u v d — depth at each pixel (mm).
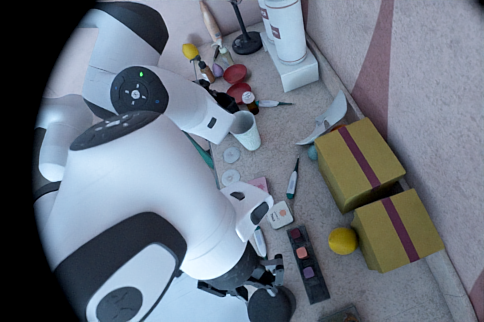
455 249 382
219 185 652
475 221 307
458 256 379
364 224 398
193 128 393
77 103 509
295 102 730
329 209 571
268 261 315
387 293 472
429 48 274
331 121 613
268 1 520
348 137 465
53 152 434
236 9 748
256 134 625
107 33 260
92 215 124
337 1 455
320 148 466
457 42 227
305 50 675
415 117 369
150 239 140
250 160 668
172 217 166
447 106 287
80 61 789
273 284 350
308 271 448
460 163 302
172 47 915
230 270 248
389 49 361
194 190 176
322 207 576
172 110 278
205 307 598
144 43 287
